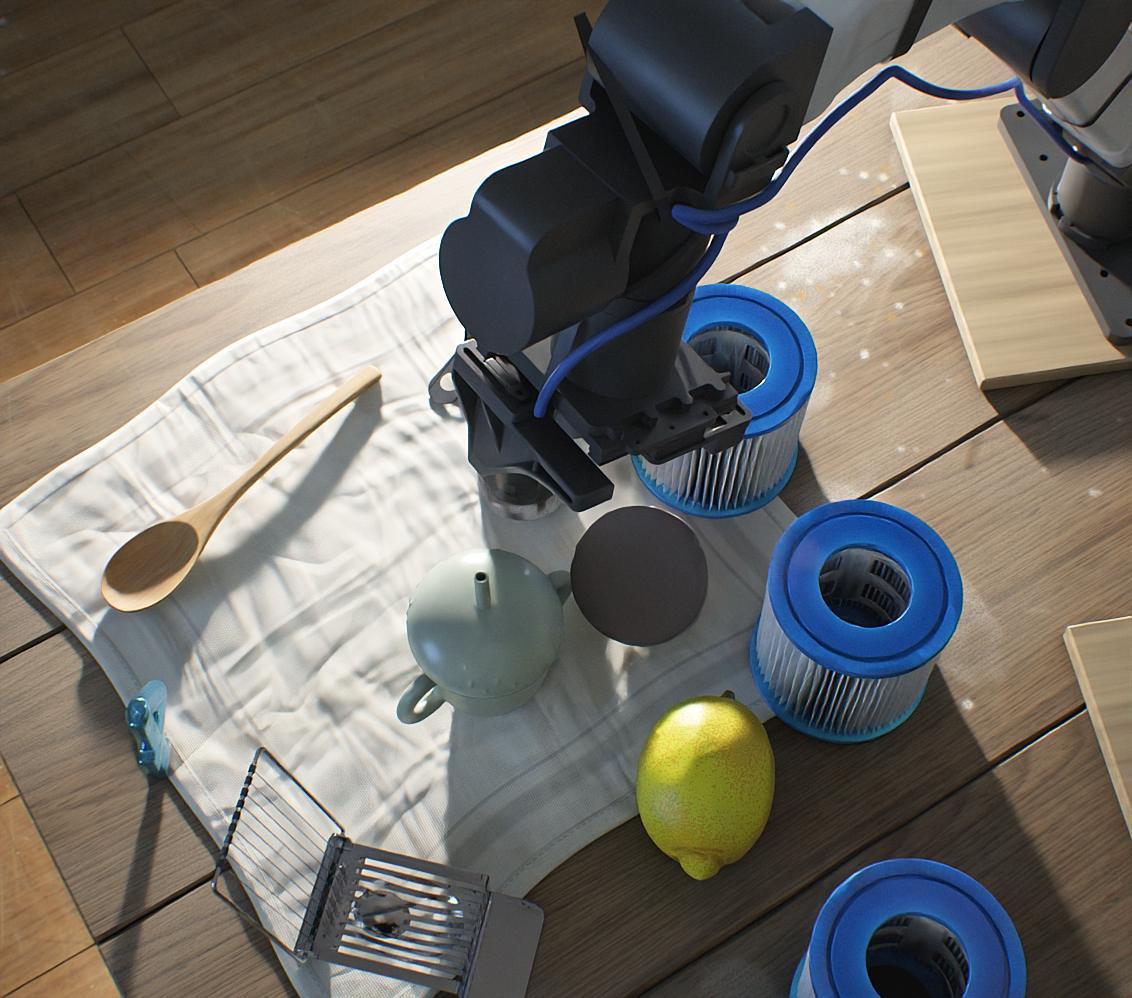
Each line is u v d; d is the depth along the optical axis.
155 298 2.183
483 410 0.877
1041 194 1.233
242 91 2.346
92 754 1.046
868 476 1.147
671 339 0.802
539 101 2.347
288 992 0.981
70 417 1.157
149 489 1.132
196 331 1.192
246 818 1.027
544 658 0.994
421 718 1.028
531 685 1.019
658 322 0.787
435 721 1.059
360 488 1.135
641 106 0.715
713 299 1.092
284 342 1.187
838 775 1.048
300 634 1.085
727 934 1.003
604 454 0.801
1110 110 1.030
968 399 1.177
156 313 1.198
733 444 0.855
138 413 1.160
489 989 0.982
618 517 1.046
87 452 1.143
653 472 1.125
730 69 0.688
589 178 0.716
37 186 2.263
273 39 2.391
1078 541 1.127
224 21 2.405
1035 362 1.177
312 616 1.091
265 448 1.148
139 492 1.131
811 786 1.045
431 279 1.215
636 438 0.807
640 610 1.041
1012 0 0.829
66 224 2.235
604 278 0.729
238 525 1.120
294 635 1.084
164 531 1.106
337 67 2.369
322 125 2.321
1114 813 1.040
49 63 2.363
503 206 0.700
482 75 2.367
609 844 1.025
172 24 2.401
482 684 0.984
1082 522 1.134
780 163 0.726
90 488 1.131
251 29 2.399
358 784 1.039
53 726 1.054
